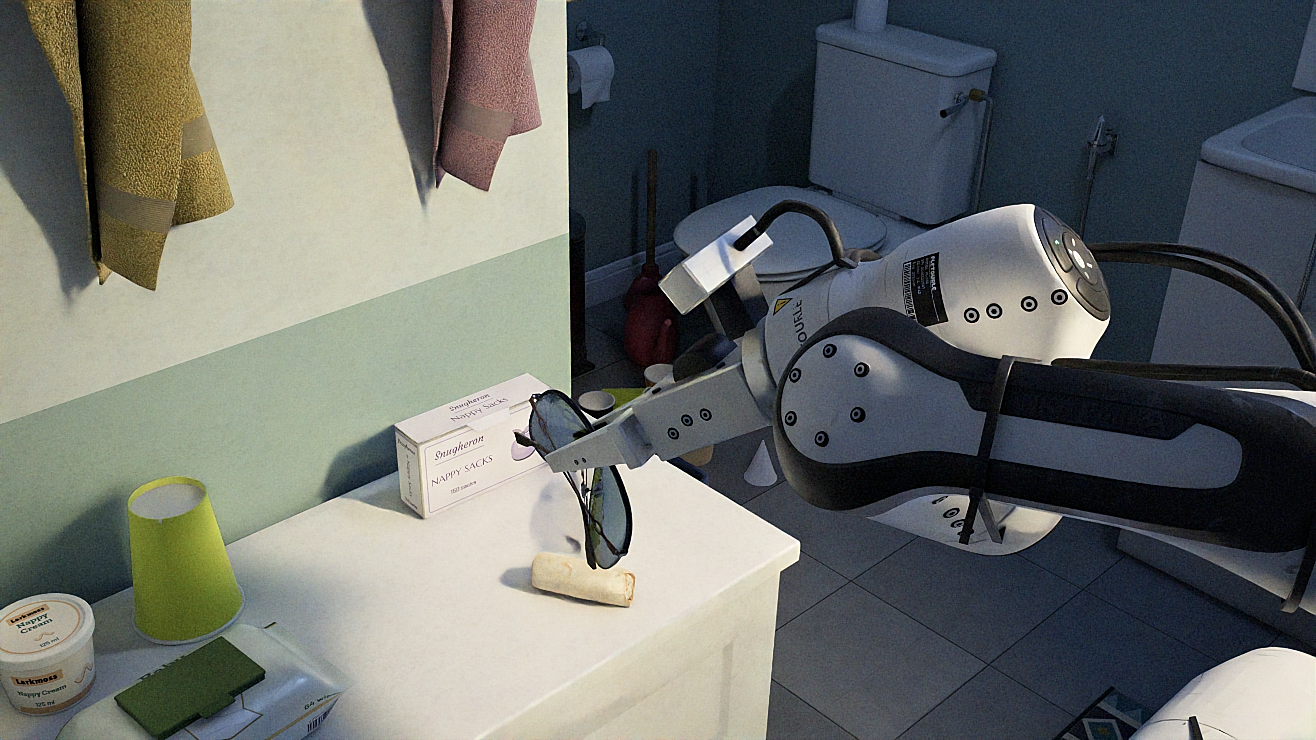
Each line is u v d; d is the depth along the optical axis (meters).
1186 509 0.507
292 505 1.222
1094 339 0.672
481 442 1.213
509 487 1.252
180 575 1.028
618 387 3.049
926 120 2.772
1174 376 0.621
